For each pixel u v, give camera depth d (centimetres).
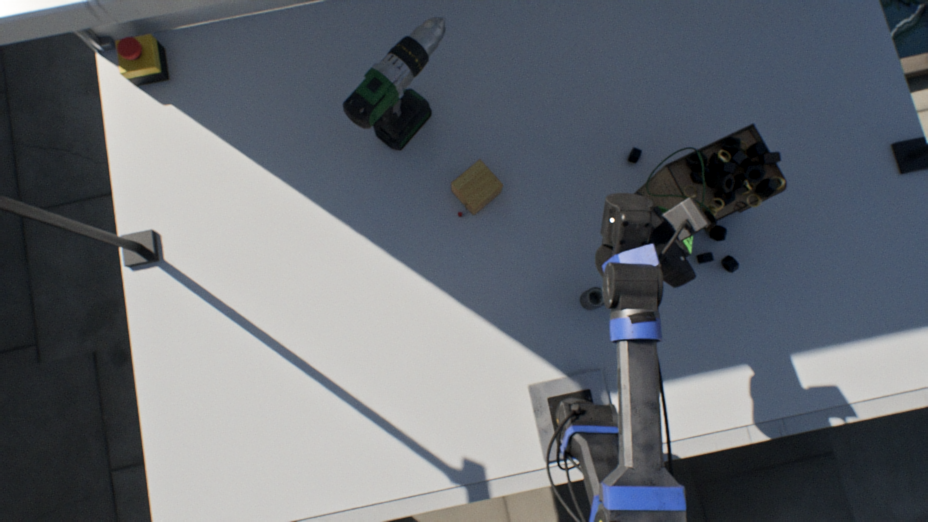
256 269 110.9
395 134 107.8
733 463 191.3
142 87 116.4
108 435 193.8
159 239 111.9
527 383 107.5
